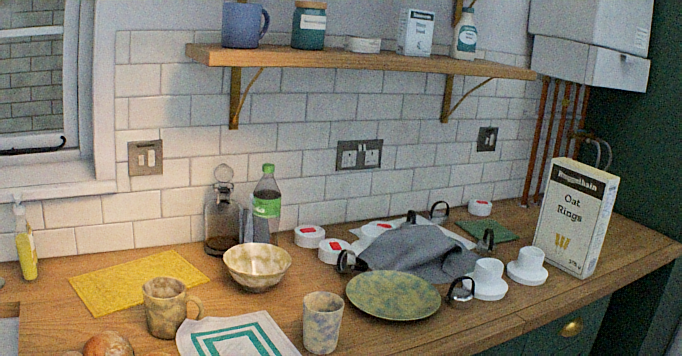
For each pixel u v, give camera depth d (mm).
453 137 1598
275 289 1097
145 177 1140
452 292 1108
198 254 1204
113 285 1003
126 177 1115
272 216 1155
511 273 1238
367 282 1147
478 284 1151
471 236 1483
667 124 1584
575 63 1463
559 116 1754
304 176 1368
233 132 1222
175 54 1083
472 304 1112
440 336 983
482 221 1586
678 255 1530
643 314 1704
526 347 1142
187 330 879
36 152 1134
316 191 1402
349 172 1438
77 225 1082
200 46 1002
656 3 1546
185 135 1160
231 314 982
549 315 1106
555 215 1315
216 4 1097
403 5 1351
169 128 1135
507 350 1096
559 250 1312
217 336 903
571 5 1442
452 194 1680
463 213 1659
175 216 1214
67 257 1084
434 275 1228
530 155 1733
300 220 1406
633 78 1544
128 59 1031
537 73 1713
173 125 1137
